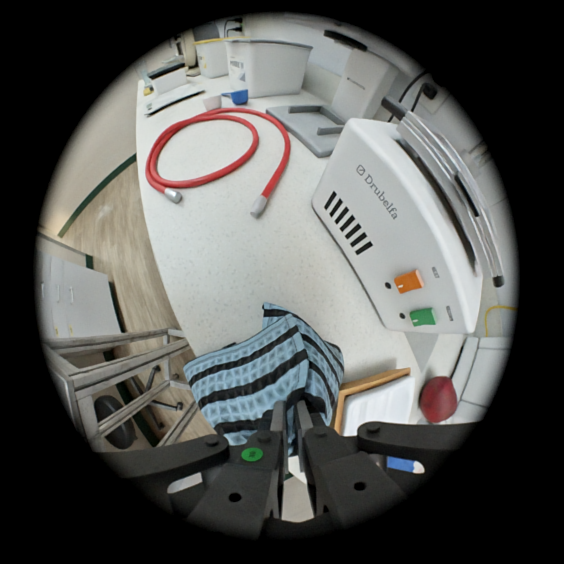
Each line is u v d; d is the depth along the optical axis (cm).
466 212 5.7
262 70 19.9
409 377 12.0
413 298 10.9
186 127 22.1
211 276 16.6
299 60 19.4
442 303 8.0
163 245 16.5
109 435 29.0
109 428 21.5
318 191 16.2
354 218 13.5
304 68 22.1
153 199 17.7
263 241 18.2
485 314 16.1
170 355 42.9
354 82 16.0
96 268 89.6
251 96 26.4
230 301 16.3
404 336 17.9
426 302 9.6
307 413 5.6
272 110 23.2
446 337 19.2
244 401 8.8
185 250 16.8
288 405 6.7
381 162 7.9
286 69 21.4
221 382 10.1
